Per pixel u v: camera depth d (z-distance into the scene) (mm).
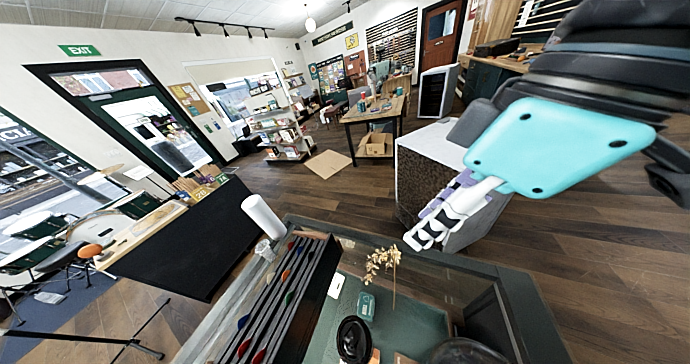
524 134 85
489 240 1083
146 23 2593
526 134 85
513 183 96
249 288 378
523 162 90
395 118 1628
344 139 3372
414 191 975
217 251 1286
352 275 519
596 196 1127
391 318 415
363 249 1274
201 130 3581
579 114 72
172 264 1040
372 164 2270
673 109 66
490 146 97
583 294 781
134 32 2659
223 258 1331
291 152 2864
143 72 2775
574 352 661
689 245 818
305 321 234
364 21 5165
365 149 2284
